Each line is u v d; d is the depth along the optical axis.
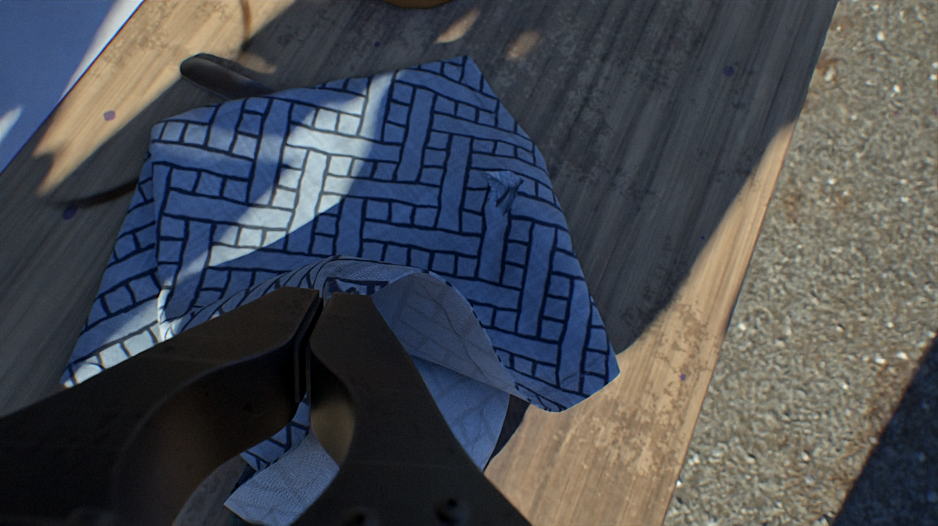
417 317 0.160
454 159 0.228
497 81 0.259
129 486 0.064
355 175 0.229
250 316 0.095
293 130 0.230
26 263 0.218
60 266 0.219
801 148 1.259
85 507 0.055
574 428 0.218
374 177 0.228
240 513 0.136
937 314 1.173
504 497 0.064
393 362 0.087
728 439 1.065
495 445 0.193
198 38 0.252
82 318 0.214
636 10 0.277
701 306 0.236
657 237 0.244
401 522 0.058
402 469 0.065
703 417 1.072
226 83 0.246
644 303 0.235
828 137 1.273
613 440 0.218
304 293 0.106
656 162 0.254
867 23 1.375
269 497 0.123
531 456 0.214
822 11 0.286
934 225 1.232
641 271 0.239
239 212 0.224
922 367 1.137
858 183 1.246
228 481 0.203
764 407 1.087
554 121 0.256
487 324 0.223
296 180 0.230
